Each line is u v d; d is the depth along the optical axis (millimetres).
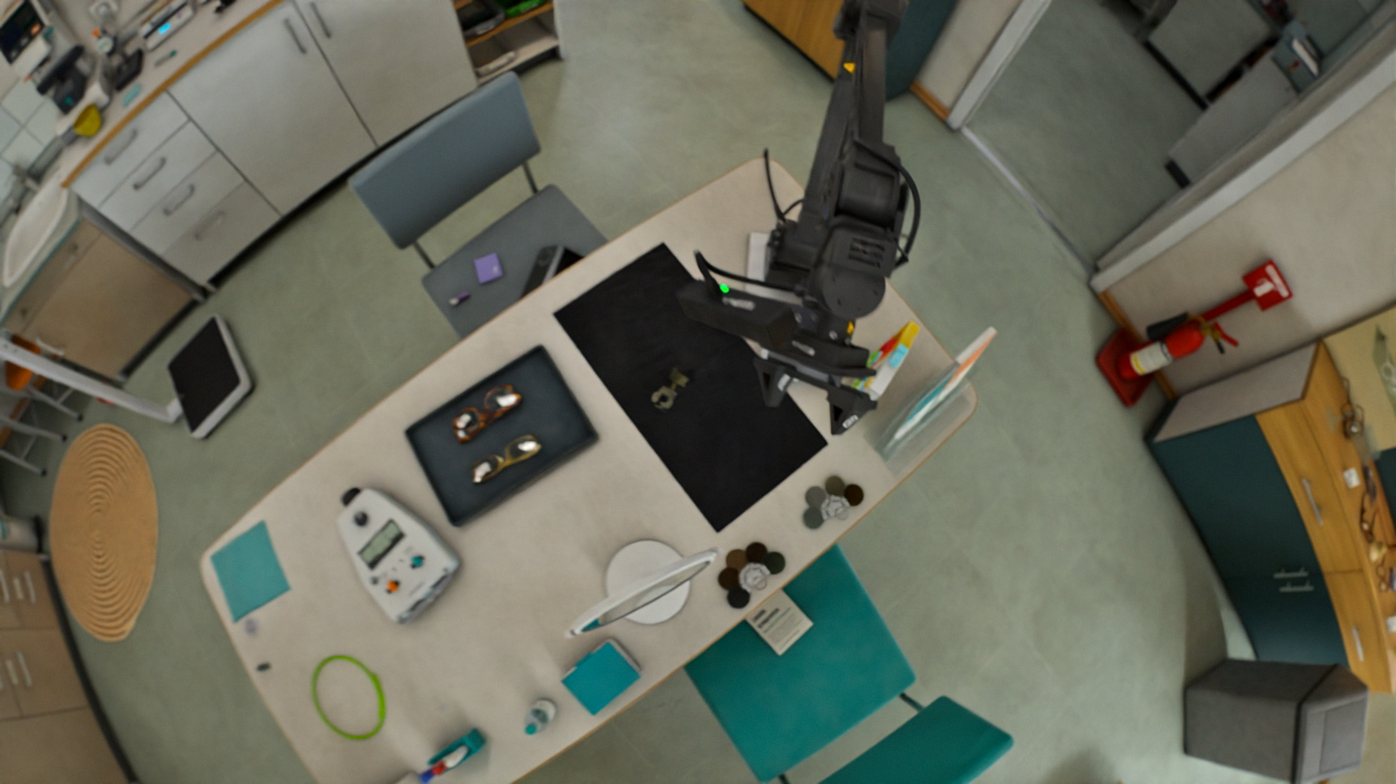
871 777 889
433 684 827
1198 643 1694
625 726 1493
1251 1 1753
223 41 985
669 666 877
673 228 1076
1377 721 1393
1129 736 1581
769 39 2201
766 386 612
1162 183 2294
